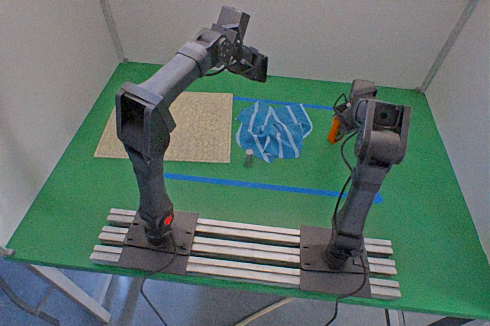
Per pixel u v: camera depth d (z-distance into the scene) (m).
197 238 0.906
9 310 1.583
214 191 1.057
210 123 1.252
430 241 0.973
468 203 1.054
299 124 1.227
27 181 0.970
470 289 0.885
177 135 1.204
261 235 0.920
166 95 0.596
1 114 0.848
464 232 0.997
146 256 0.861
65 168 1.091
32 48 0.934
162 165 0.691
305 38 1.311
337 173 1.125
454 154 1.159
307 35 1.300
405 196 1.074
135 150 0.645
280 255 0.884
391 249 0.908
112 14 1.322
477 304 0.860
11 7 0.844
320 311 1.638
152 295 1.655
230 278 0.863
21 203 0.955
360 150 0.636
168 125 0.615
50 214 0.979
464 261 0.936
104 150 1.144
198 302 1.642
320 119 1.297
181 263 0.853
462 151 1.115
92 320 1.570
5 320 1.554
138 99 0.570
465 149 1.100
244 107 1.324
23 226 0.951
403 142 0.623
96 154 1.131
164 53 1.440
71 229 0.951
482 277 0.908
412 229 0.997
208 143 1.185
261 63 0.860
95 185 1.053
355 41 1.298
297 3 1.207
